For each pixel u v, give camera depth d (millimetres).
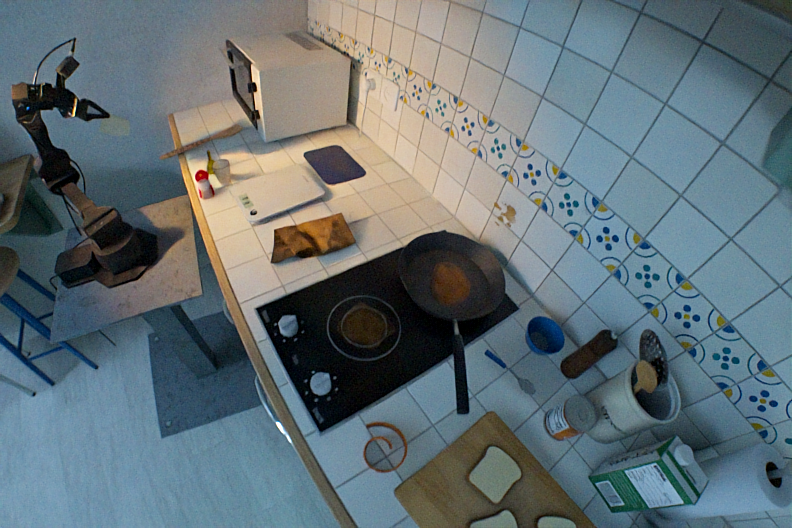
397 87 865
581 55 456
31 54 657
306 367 583
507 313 724
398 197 924
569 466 530
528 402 604
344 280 716
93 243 708
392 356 623
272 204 813
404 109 894
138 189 1221
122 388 1250
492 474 486
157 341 1414
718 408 448
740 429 417
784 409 348
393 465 505
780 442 358
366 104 1039
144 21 811
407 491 464
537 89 551
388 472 496
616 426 503
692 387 485
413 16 709
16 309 866
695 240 419
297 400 549
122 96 935
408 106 874
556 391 626
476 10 572
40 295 1187
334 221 786
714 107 329
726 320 408
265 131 954
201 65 1039
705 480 352
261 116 919
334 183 920
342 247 779
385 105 943
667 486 368
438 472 488
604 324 623
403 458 496
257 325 624
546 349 672
